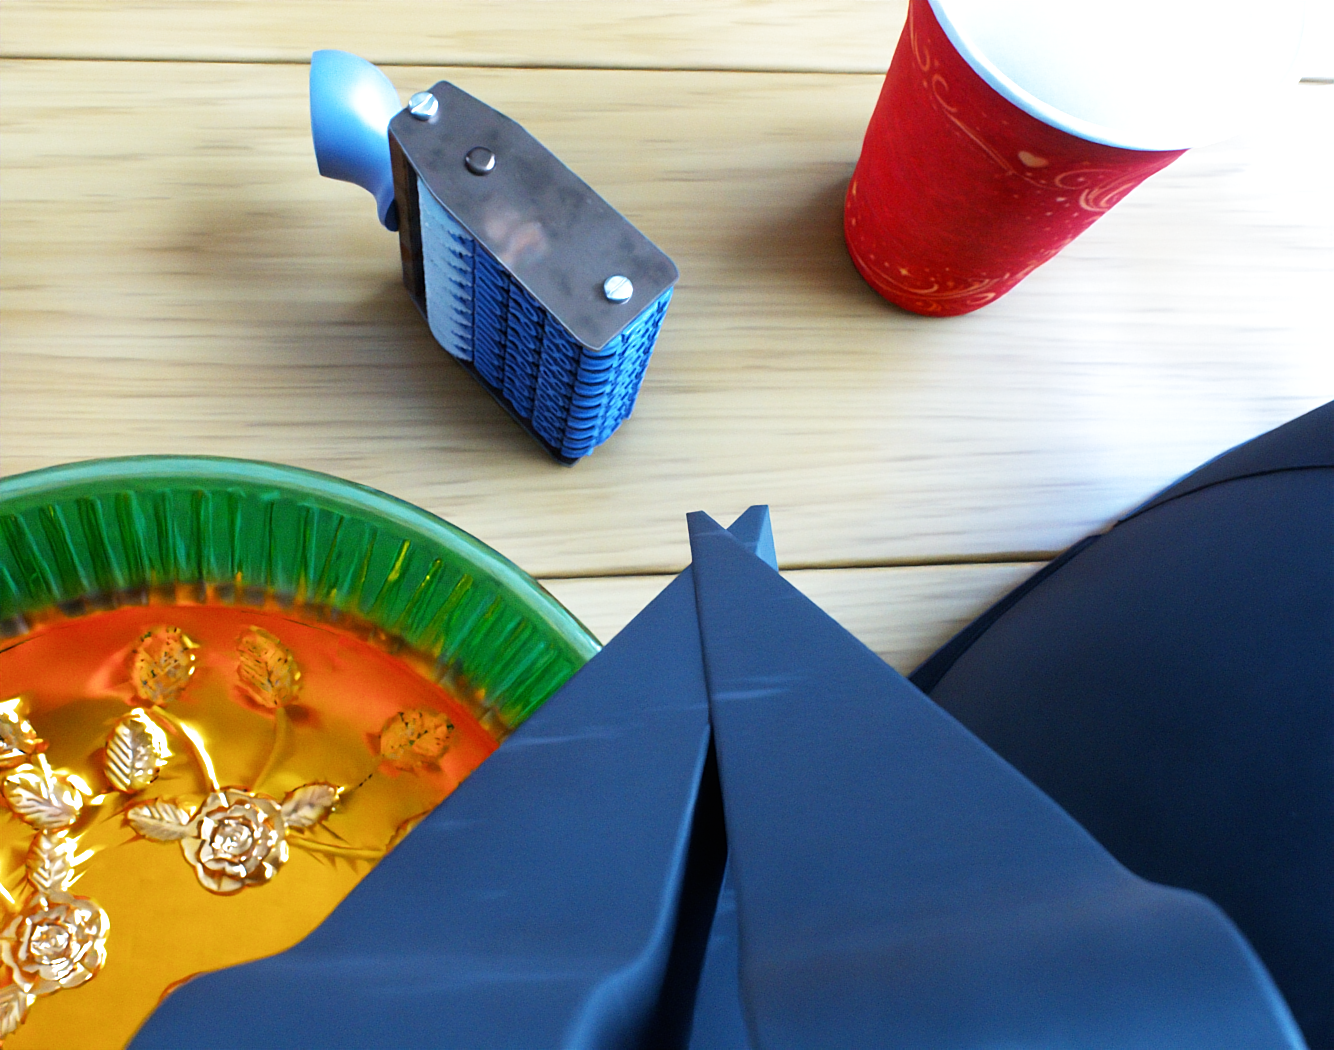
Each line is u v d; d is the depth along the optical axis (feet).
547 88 1.136
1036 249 0.969
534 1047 0.165
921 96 0.876
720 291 1.106
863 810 0.232
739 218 1.126
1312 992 0.585
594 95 1.140
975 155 0.865
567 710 0.282
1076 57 1.015
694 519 0.370
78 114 1.075
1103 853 0.210
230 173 1.078
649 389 1.074
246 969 0.197
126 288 1.041
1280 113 1.228
